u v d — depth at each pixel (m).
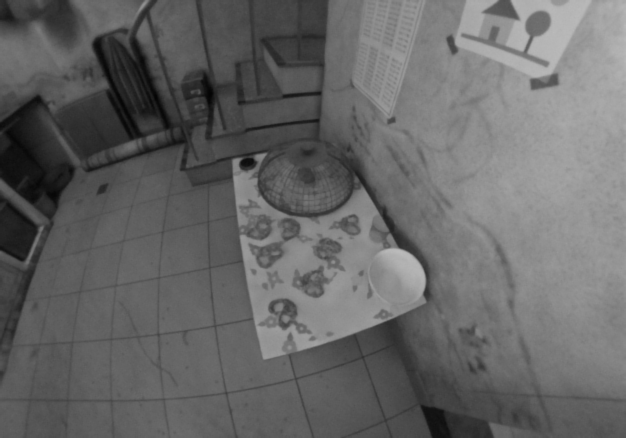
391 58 0.505
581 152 0.169
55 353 0.638
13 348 0.580
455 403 0.476
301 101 1.116
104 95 1.174
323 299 0.569
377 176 0.773
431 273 0.574
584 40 0.120
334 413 0.680
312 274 0.605
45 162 1.289
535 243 0.265
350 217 0.728
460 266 0.458
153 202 1.275
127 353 0.733
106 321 0.801
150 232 1.137
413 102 0.490
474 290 0.419
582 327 0.180
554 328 0.226
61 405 0.508
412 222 0.627
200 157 1.276
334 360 0.813
